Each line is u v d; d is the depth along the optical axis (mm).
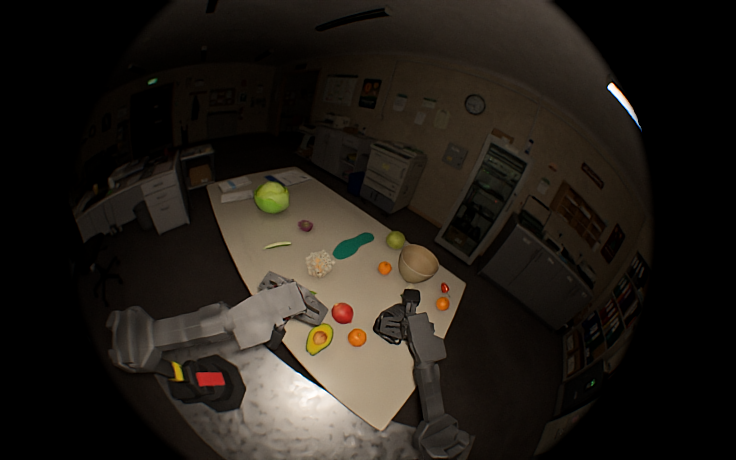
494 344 1206
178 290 911
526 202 1748
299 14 1078
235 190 986
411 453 224
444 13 692
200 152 1451
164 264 994
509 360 1036
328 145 3107
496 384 844
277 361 442
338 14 1116
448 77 1826
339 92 3129
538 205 1629
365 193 2699
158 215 1083
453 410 708
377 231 1007
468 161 2157
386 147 2260
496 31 584
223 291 1106
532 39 363
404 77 2233
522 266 1550
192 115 3136
